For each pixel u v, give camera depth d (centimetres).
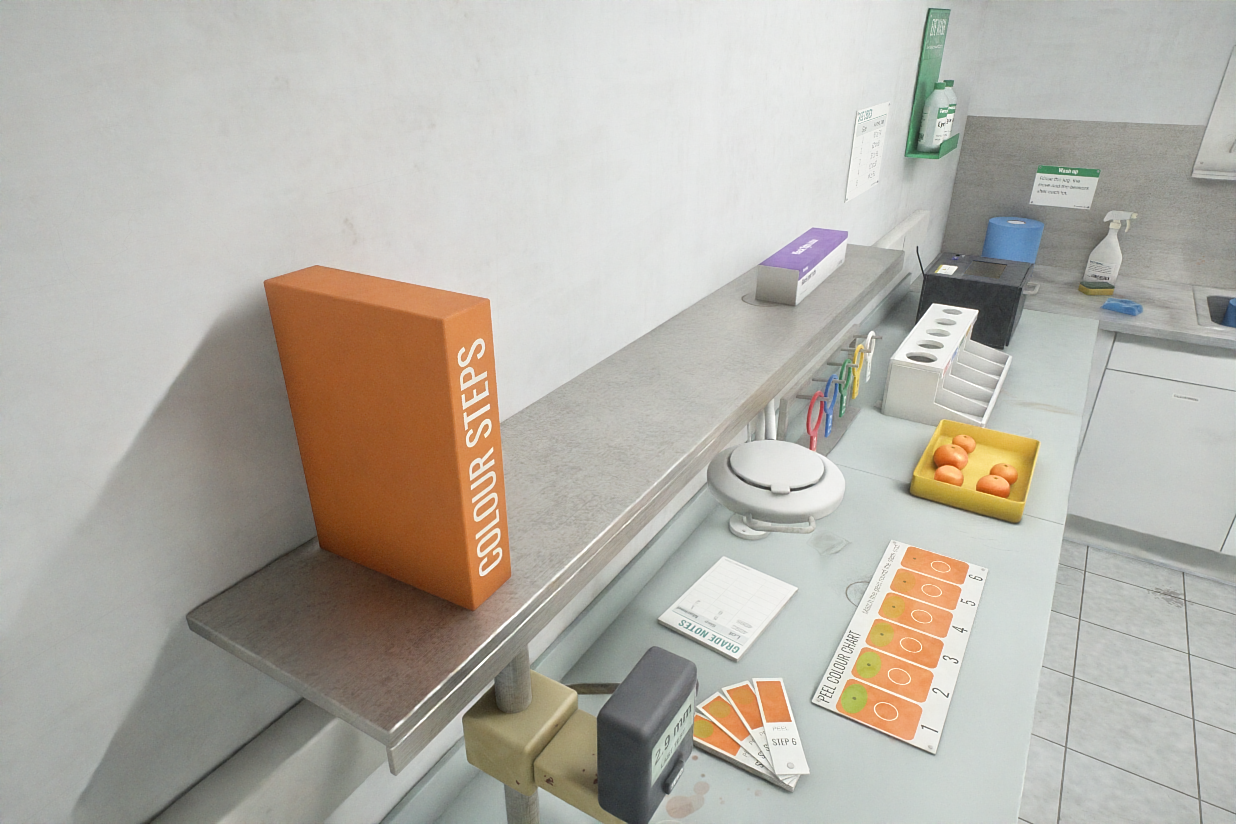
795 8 135.8
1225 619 261.9
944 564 140.0
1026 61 292.6
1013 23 290.2
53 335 48.1
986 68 299.9
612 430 87.2
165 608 58.9
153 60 49.4
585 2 85.2
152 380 53.9
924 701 111.7
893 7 186.8
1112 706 228.2
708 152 119.8
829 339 122.0
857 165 190.7
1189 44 267.6
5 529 48.4
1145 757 212.6
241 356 59.3
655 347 109.8
